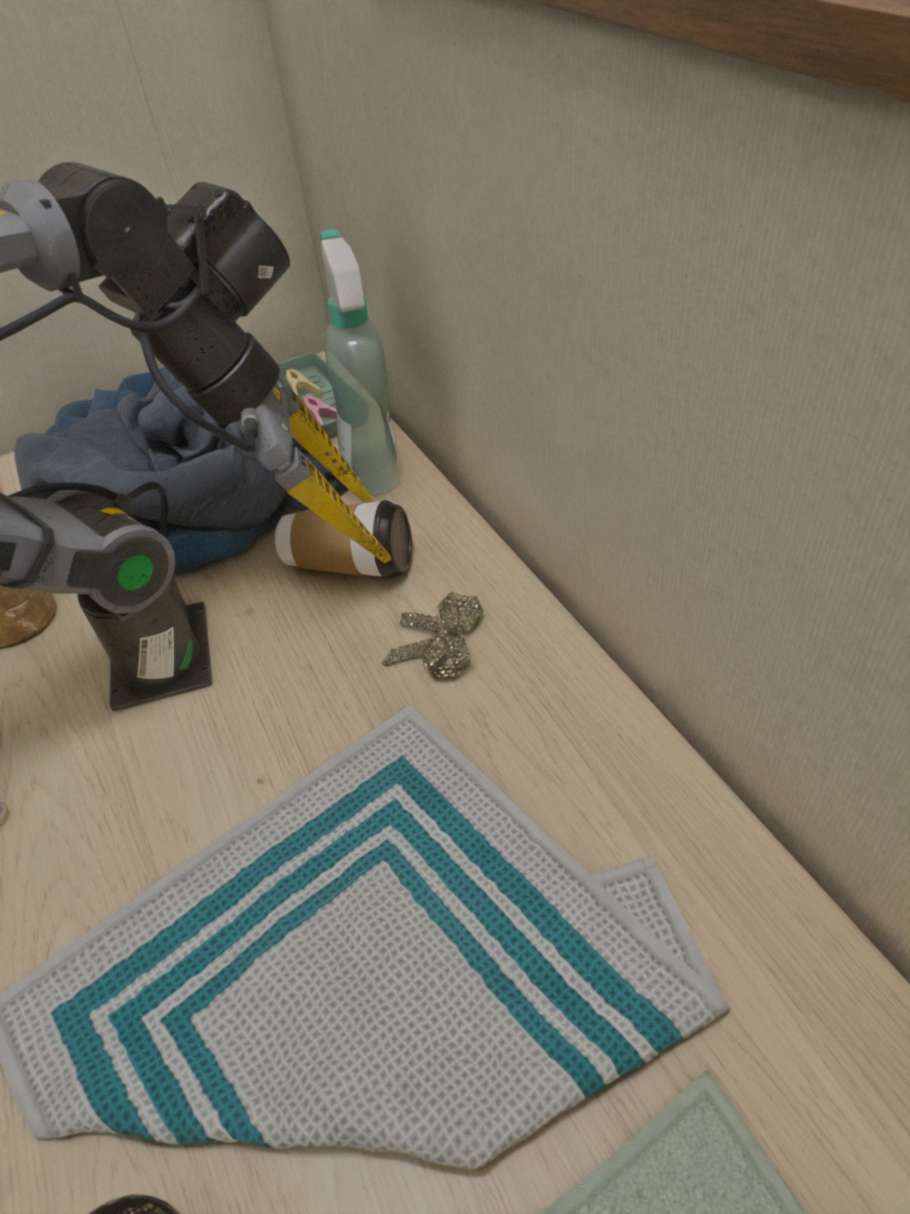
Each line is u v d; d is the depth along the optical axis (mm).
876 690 412
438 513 785
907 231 302
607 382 517
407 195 669
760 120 340
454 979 478
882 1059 442
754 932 493
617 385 509
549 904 508
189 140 823
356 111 693
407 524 730
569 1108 429
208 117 819
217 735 623
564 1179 415
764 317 380
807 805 505
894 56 270
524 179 510
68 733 635
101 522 563
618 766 579
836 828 488
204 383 563
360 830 554
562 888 514
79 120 771
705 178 379
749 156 352
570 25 419
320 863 538
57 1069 463
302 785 583
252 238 545
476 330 654
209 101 811
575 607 694
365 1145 420
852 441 363
